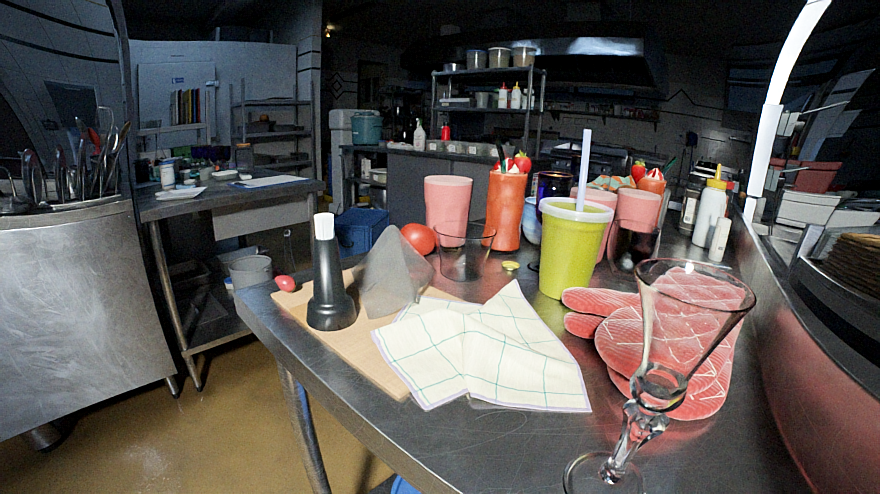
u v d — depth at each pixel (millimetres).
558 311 435
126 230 963
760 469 186
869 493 156
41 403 841
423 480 224
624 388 273
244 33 4109
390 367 317
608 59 3984
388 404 277
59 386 860
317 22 4121
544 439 242
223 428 1152
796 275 527
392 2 4896
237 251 2081
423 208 2944
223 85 3824
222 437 1108
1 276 729
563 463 218
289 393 495
